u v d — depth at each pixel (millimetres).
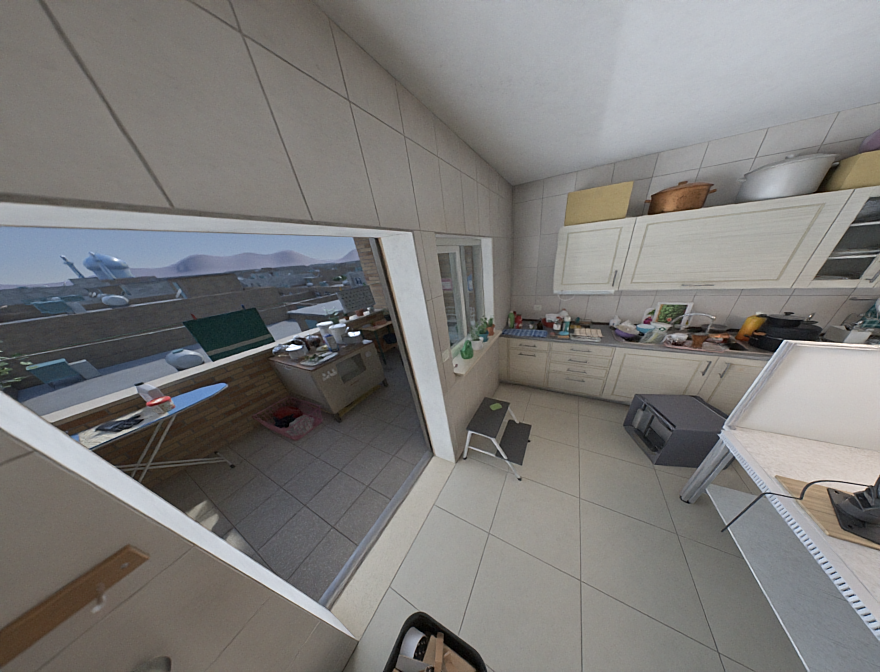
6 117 262
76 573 341
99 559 358
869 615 543
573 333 2217
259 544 1351
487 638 947
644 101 1010
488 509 1422
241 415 2257
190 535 480
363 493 1594
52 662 333
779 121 1331
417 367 1373
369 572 1183
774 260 1448
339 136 609
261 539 1376
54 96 283
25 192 276
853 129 1283
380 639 970
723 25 672
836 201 1246
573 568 1128
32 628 307
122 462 1657
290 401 2658
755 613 946
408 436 2070
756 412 1019
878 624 528
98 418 1545
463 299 1725
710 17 643
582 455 1724
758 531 1055
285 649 666
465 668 680
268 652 622
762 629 907
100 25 303
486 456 1792
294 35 493
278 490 1675
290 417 2349
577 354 2108
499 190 1819
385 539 1317
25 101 269
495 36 639
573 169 1839
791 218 1340
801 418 960
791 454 926
